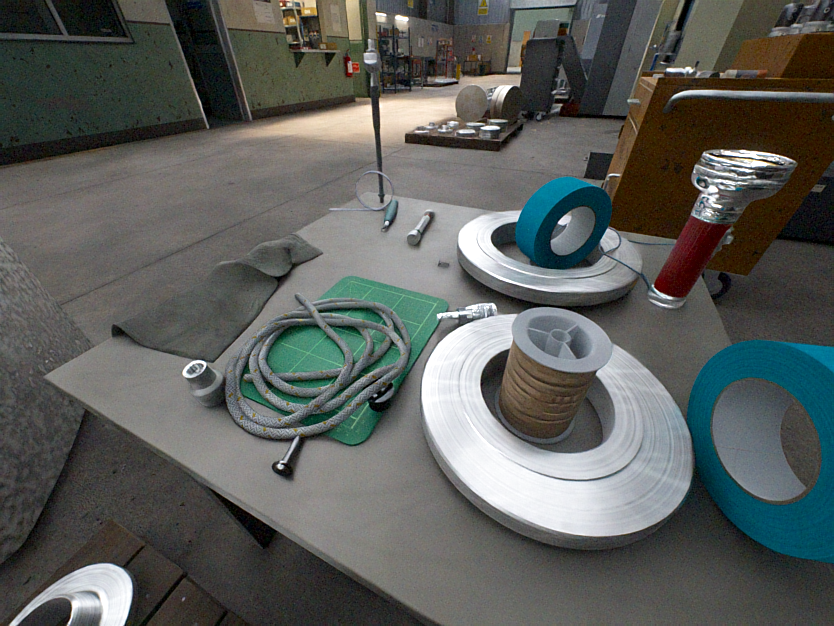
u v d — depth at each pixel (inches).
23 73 128.72
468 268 19.06
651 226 51.17
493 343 13.49
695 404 10.96
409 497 10.00
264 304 17.79
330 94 281.83
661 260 21.53
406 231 25.30
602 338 10.06
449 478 9.95
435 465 10.78
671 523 9.41
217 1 184.42
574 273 17.35
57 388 13.79
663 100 42.57
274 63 226.16
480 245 19.98
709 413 10.33
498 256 18.87
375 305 16.56
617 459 9.58
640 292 18.62
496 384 13.43
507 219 23.16
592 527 8.26
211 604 21.90
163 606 21.83
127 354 14.89
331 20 262.01
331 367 14.07
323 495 10.05
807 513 7.29
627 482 9.12
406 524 9.42
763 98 36.78
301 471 10.64
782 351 8.22
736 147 42.16
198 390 12.08
